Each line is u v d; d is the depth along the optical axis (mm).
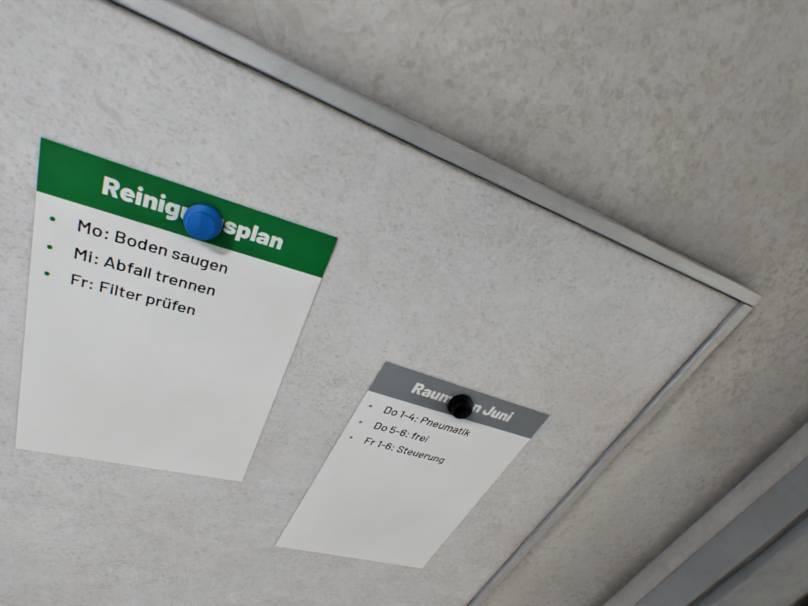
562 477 609
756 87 398
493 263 428
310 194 369
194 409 458
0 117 310
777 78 397
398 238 400
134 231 361
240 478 516
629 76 377
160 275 383
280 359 444
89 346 405
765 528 655
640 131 402
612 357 513
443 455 550
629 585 815
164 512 526
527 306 459
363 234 393
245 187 358
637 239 433
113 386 430
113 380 427
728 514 711
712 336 517
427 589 697
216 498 528
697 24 365
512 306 456
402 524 605
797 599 736
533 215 409
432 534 627
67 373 415
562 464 595
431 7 331
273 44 327
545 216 412
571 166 409
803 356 585
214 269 387
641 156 414
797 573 685
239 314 413
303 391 469
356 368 465
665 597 745
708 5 359
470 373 492
